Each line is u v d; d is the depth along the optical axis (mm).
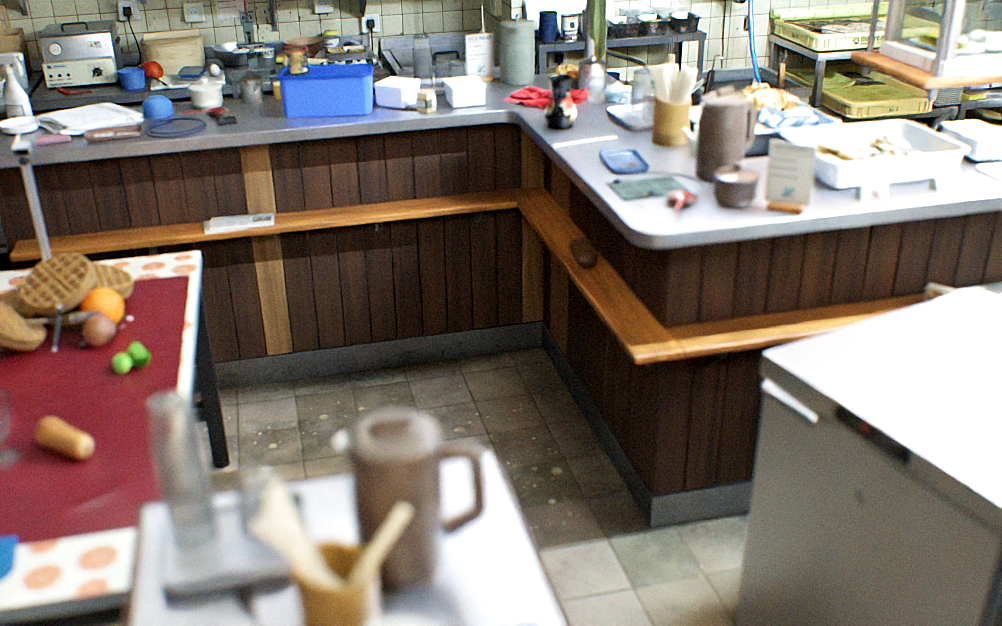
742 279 2532
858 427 1897
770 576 2256
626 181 2569
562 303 3439
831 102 4363
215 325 3447
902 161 2474
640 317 2592
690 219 2335
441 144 3352
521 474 3068
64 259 2451
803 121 2857
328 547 1206
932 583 1814
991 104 4434
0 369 2274
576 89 3422
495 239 3550
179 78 4270
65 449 1933
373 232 3433
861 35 4331
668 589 2604
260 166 3244
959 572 1751
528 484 3022
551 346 3644
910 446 1782
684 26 4349
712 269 2498
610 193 2502
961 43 2742
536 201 3366
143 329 2436
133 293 2621
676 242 2284
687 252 2461
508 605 1278
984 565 1697
